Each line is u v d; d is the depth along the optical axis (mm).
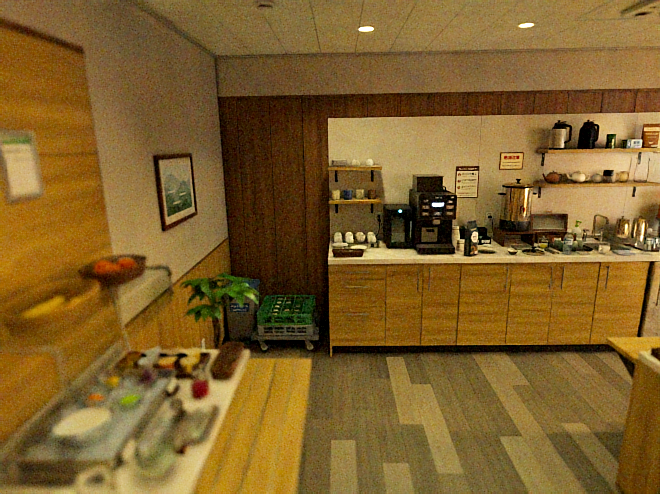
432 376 3398
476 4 2455
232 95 3855
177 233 2872
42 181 1576
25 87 1496
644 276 3504
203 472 1384
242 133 3934
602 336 3639
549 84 3781
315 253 4198
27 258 1496
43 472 1322
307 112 3878
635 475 2152
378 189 4028
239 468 1398
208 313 2281
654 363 2012
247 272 4266
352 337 3687
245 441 1524
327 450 2603
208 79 3592
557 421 2834
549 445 2614
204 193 3452
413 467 2457
